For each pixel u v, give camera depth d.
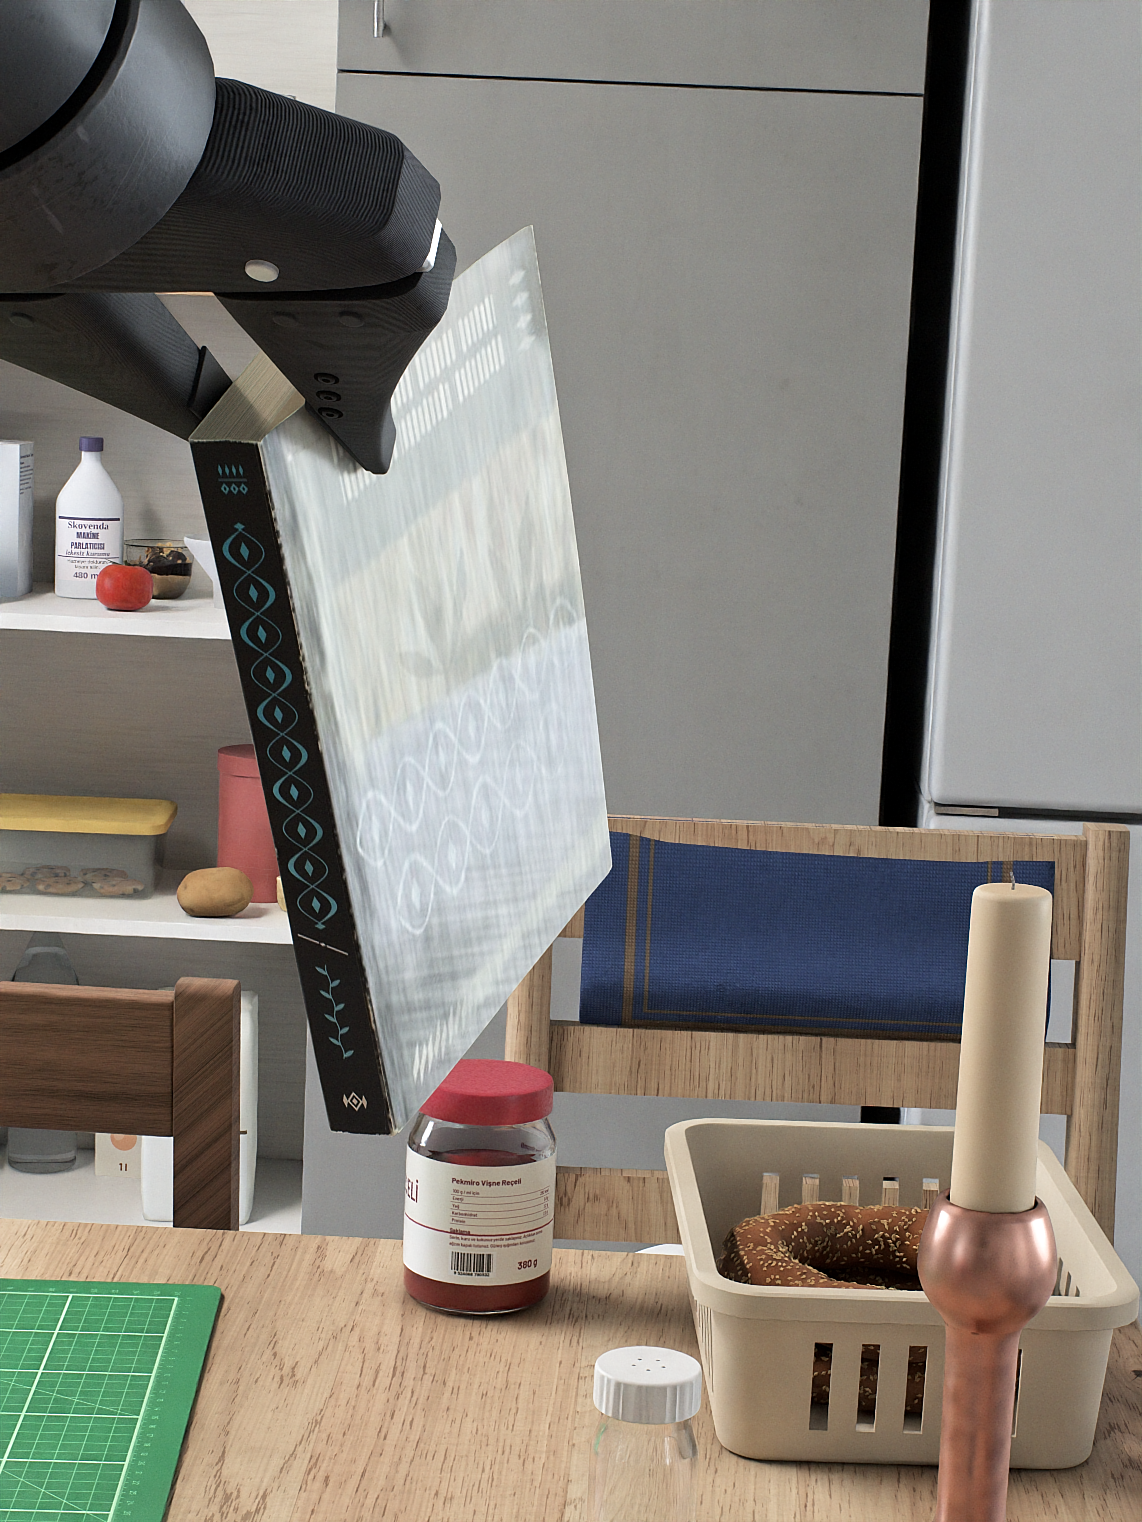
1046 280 3.005
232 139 0.498
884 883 2.092
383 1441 1.308
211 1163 1.652
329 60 3.661
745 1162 1.523
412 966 0.651
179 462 3.747
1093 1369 1.299
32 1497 1.229
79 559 3.613
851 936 2.094
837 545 3.156
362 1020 0.641
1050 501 3.040
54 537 3.769
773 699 3.184
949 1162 1.526
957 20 3.256
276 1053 3.863
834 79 3.080
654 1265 1.549
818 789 3.198
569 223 3.114
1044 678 3.069
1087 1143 2.089
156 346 0.572
